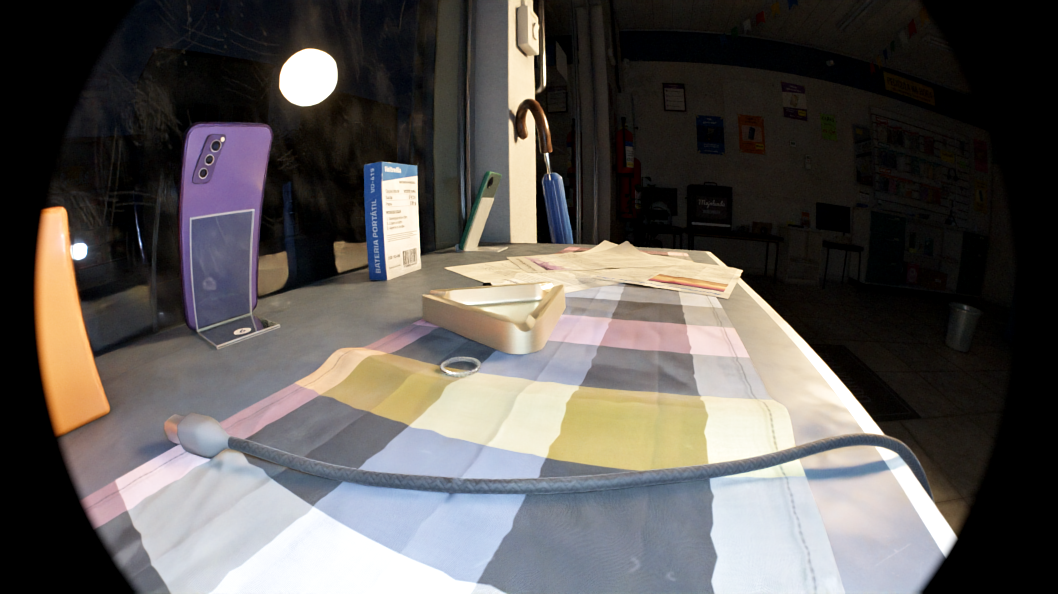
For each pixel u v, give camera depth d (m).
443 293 0.270
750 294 0.328
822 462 0.090
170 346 0.186
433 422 0.135
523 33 0.724
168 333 0.213
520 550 0.076
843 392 0.131
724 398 0.139
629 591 0.061
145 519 0.051
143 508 0.055
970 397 0.691
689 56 3.088
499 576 0.068
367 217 0.403
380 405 0.145
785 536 0.065
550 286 0.296
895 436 0.696
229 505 0.072
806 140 2.865
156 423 0.099
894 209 2.580
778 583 0.052
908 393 0.890
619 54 3.177
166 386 0.132
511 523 0.085
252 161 0.211
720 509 0.082
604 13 2.193
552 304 0.236
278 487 0.087
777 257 2.937
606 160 2.367
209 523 0.062
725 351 0.193
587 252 0.609
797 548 0.060
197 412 0.117
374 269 0.417
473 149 0.776
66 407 0.066
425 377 0.167
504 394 0.150
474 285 0.379
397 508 0.088
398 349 0.207
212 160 0.178
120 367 0.138
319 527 0.075
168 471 0.075
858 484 0.073
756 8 2.183
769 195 3.178
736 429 0.114
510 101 0.736
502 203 0.791
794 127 2.882
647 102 3.388
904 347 1.300
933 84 1.875
